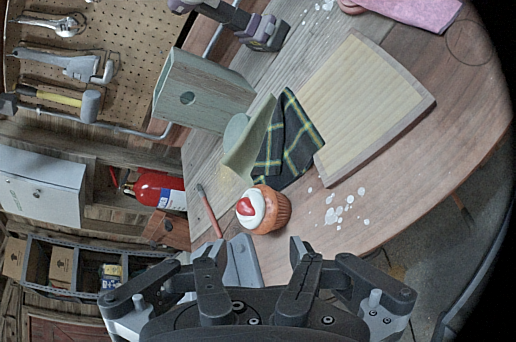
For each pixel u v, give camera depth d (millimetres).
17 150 647
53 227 1400
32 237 1223
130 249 1723
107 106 630
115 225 1426
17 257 1076
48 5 345
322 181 248
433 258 528
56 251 1330
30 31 375
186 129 771
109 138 879
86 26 428
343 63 241
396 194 170
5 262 983
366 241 188
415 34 153
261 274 314
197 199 598
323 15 298
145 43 510
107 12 418
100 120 663
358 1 194
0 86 444
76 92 564
